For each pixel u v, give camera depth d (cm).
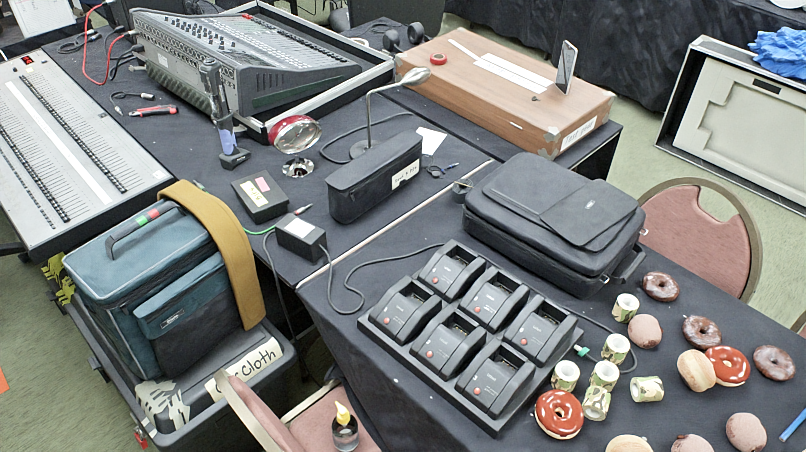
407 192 166.4
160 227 136.0
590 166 214.7
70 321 220.0
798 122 263.9
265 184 160.1
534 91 188.5
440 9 294.6
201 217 134.4
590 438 111.9
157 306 127.9
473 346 119.2
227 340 156.1
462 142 185.4
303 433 139.8
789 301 234.1
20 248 235.4
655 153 310.3
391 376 121.4
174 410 140.5
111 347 153.9
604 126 194.3
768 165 284.3
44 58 224.9
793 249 257.1
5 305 224.8
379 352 126.0
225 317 148.9
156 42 194.5
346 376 137.2
